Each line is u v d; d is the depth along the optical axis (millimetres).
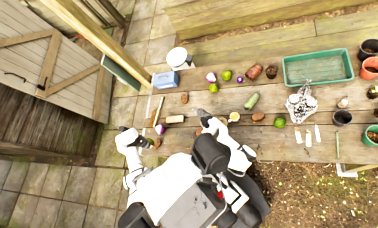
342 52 1266
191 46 2862
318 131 1180
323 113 1206
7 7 1930
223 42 2678
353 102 1169
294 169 1845
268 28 2504
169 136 1540
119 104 2970
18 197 3038
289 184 1818
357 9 2175
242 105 1414
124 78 1633
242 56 2489
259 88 1413
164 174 697
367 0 2119
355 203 1603
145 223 800
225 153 729
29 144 2111
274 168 1909
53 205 2732
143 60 3125
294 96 1148
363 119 1121
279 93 1348
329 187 1704
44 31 2226
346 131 1130
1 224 2965
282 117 1218
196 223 675
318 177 1756
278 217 1758
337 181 1698
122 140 1139
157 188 742
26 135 2084
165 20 3280
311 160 1141
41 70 2117
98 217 2412
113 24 3705
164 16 3326
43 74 2105
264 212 1665
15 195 3078
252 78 1403
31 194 2968
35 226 2715
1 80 1752
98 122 2988
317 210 1676
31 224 2753
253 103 1349
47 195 2840
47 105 2300
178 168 785
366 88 1171
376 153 1046
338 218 1610
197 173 760
